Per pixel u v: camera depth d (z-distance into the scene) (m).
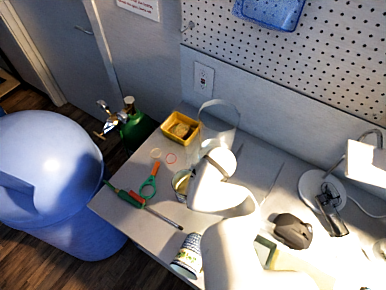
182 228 0.839
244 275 0.315
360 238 0.844
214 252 0.364
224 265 0.335
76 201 0.996
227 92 0.973
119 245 1.607
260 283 0.306
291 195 0.925
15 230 1.703
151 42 1.022
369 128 0.750
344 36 0.604
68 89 2.123
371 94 0.666
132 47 1.113
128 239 1.685
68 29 1.452
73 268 1.582
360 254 0.816
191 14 0.798
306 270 0.784
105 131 1.090
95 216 1.175
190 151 1.023
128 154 1.349
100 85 1.736
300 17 0.628
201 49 0.878
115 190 0.900
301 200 0.915
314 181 0.934
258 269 0.334
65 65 1.819
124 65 1.250
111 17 1.049
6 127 0.872
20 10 1.608
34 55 1.904
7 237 1.677
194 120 1.050
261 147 1.041
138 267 1.592
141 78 1.249
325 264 0.797
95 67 1.594
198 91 1.057
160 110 1.368
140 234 0.838
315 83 0.732
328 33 0.619
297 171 0.981
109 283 1.539
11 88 2.307
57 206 0.931
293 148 0.991
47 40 1.696
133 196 0.861
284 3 0.567
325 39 0.632
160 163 0.989
